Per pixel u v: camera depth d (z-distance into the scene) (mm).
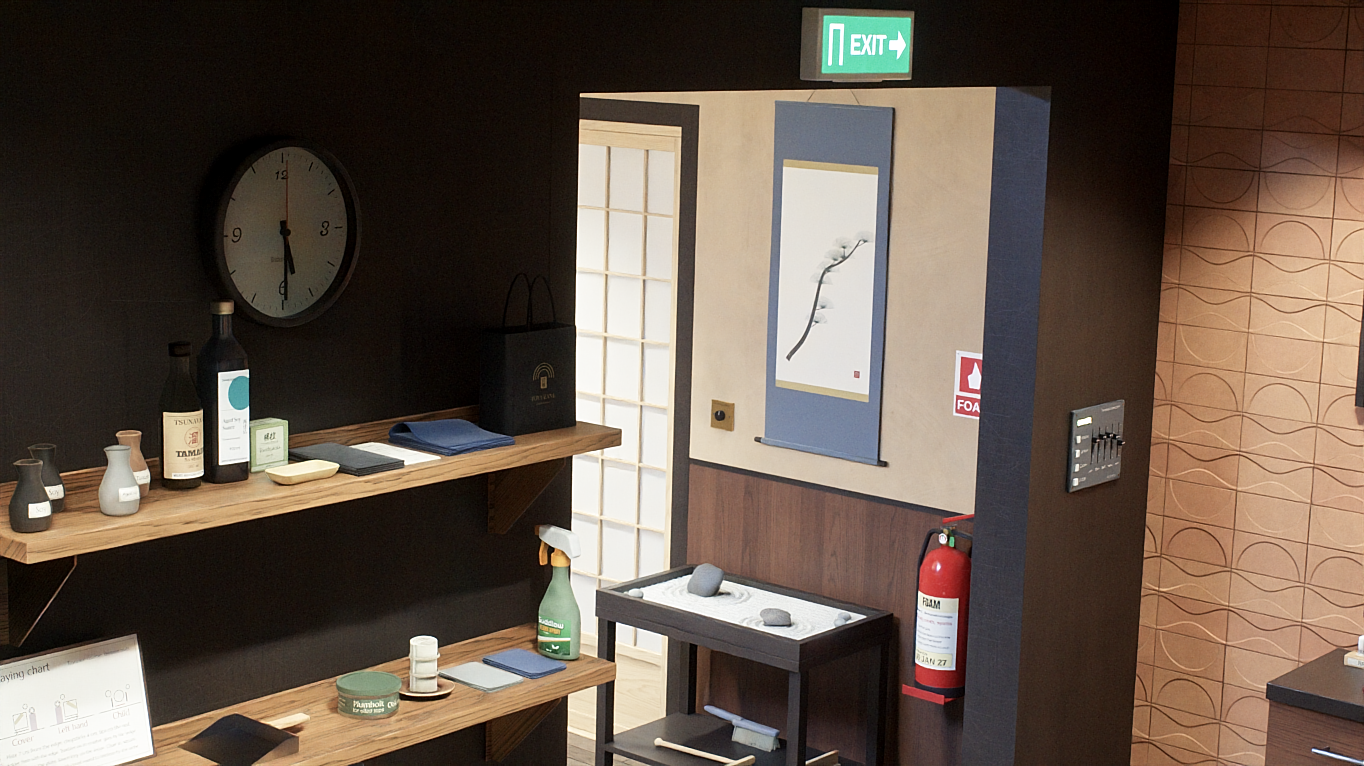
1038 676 5304
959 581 5881
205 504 3038
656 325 6761
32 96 2960
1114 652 5593
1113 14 5169
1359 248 5172
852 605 6228
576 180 3811
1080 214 5171
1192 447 5521
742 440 6506
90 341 3083
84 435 3096
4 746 2983
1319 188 5222
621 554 6969
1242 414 5419
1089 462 5337
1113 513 5492
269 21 3252
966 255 5908
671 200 6664
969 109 5851
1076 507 5341
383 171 3465
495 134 3645
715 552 6625
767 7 4159
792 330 6316
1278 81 5261
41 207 2993
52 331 3033
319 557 3466
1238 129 5343
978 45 4739
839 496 6286
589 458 7016
